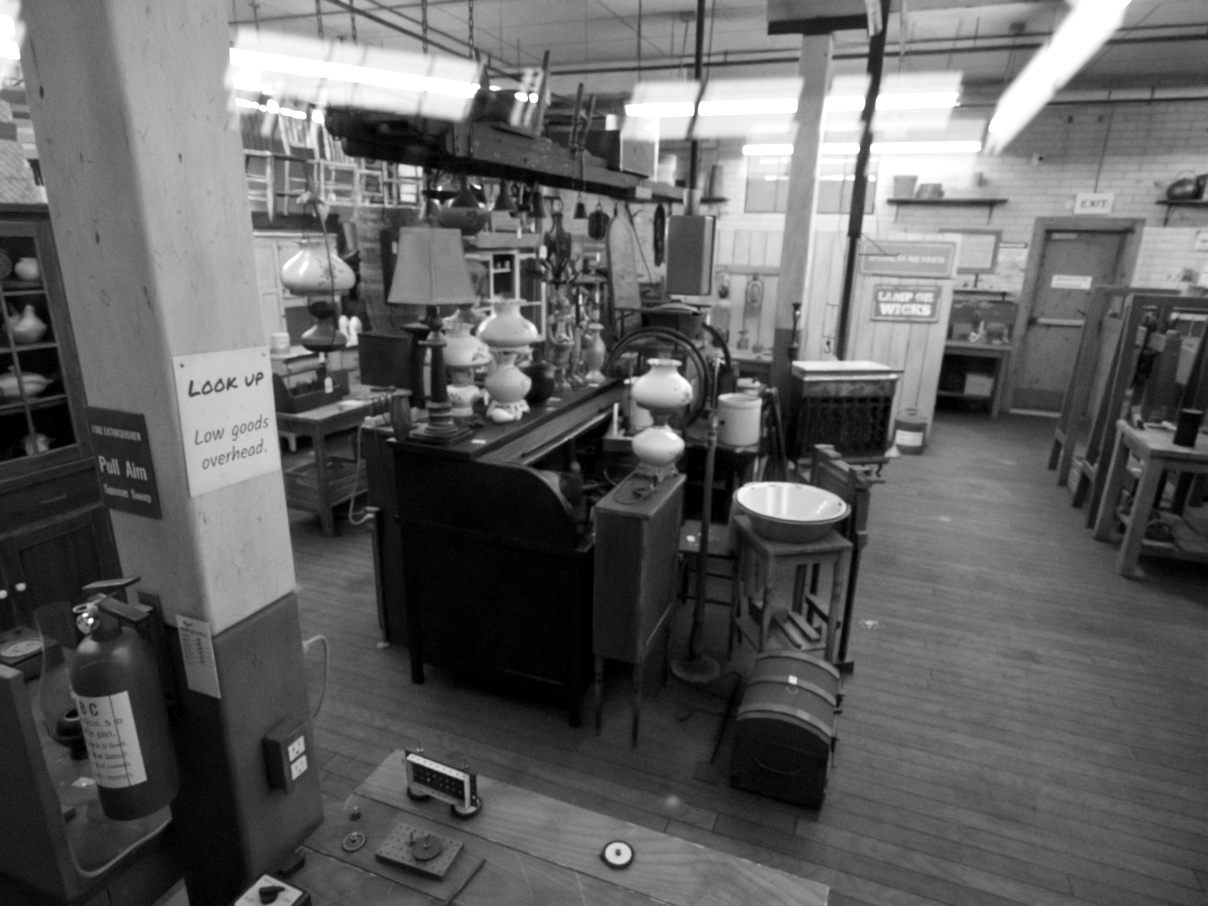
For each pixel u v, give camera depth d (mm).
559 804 1398
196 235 976
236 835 1207
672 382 2572
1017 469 6080
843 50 6230
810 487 3042
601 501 2481
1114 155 7165
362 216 4721
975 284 7811
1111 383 4845
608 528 2445
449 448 2592
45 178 944
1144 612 3752
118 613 1013
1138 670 3236
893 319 6437
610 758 2610
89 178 916
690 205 954
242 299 1059
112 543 3076
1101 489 4785
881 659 3270
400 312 4912
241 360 1070
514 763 2573
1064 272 7752
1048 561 4327
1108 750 2717
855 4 4308
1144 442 4024
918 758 2650
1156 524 4271
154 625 1123
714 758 2623
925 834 2311
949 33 5642
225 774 1170
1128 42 4515
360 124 2410
